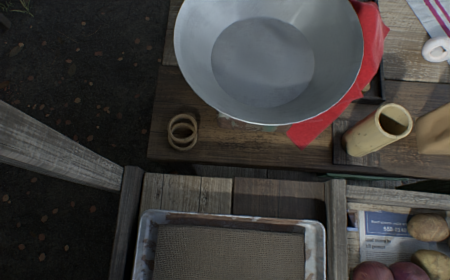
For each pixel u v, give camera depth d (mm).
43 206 1321
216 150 543
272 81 428
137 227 433
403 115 428
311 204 439
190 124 555
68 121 1420
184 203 440
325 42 422
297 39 446
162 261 404
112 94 1457
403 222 560
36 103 1446
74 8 1584
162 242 410
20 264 1260
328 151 542
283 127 499
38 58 1508
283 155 540
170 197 442
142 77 1480
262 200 441
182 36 389
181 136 549
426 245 558
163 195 443
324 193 445
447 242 555
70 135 1405
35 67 1496
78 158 299
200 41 419
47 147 246
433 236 522
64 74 1485
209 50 436
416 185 963
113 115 1430
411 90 572
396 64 587
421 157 538
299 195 443
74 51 1518
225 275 398
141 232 404
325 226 434
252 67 434
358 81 536
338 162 528
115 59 1506
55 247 1277
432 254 512
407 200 484
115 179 405
